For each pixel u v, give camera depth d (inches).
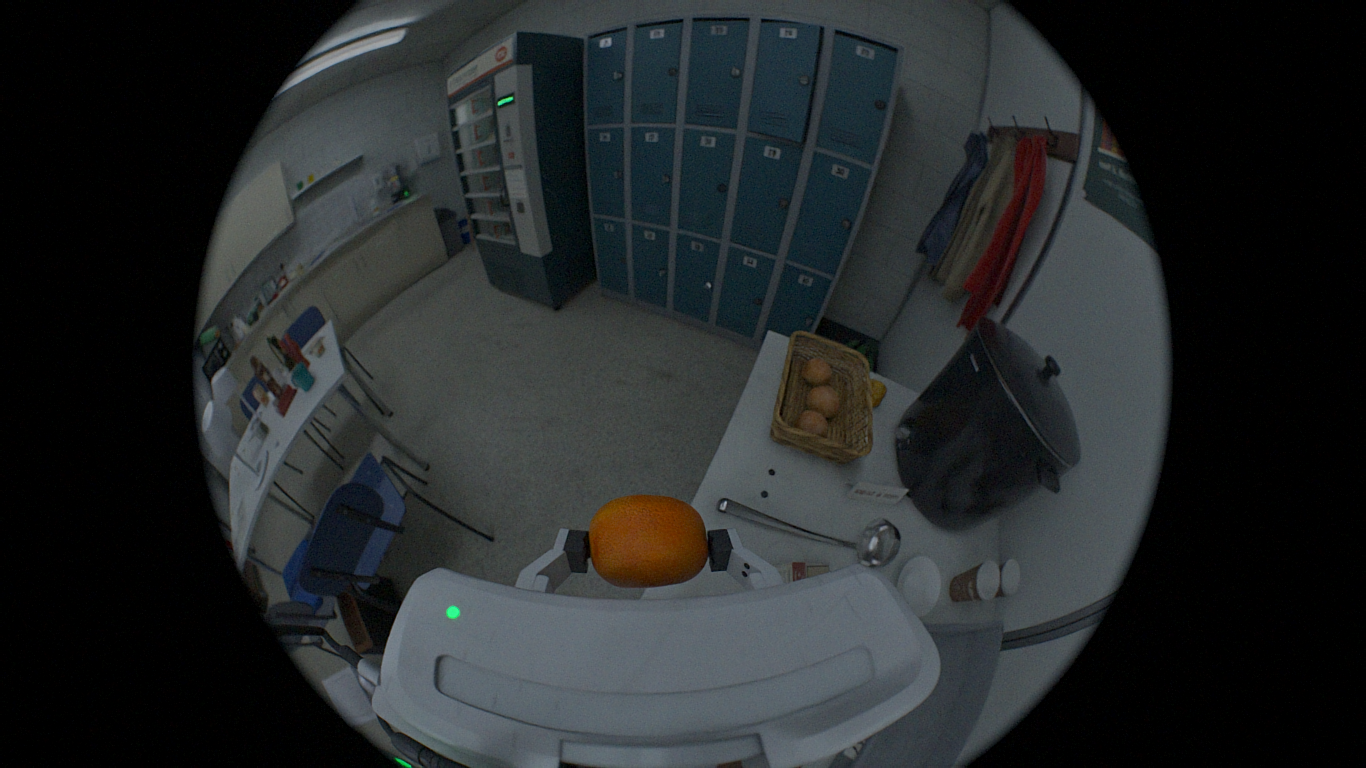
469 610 2.33
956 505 12.31
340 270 50.75
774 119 33.27
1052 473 6.20
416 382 54.91
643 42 29.74
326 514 9.16
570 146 51.88
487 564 32.64
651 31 27.61
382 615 15.62
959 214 30.48
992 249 20.58
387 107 40.71
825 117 30.22
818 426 18.49
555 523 39.67
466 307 76.52
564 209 60.84
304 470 28.01
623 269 70.90
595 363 63.85
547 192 53.60
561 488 43.93
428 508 36.15
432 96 56.67
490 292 82.37
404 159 64.93
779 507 16.58
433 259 92.80
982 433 10.54
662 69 33.36
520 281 71.83
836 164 34.84
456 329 69.19
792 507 16.57
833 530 15.37
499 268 72.60
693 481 47.01
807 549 14.61
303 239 34.82
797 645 2.40
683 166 46.49
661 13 32.27
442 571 2.78
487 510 38.90
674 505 4.93
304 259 38.69
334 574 8.05
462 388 55.57
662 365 64.79
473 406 52.76
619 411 55.69
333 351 23.23
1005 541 11.70
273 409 12.84
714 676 2.08
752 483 17.71
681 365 65.17
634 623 2.82
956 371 13.93
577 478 45.53
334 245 47.69
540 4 30.50
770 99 31.28
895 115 32.28
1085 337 7.58
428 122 64.33
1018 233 15.55
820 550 14.51
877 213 48.84
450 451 44.89
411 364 58.66
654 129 42.91
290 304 32.11
